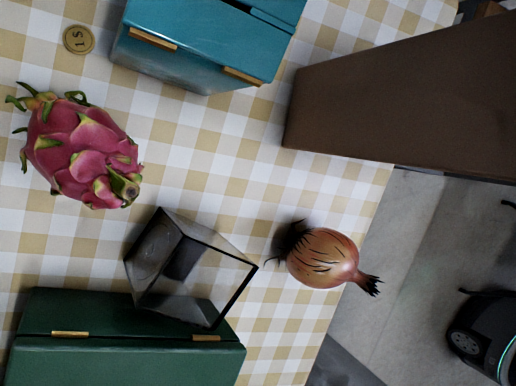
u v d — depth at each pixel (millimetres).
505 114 139
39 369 204
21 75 228
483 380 1946
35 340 206
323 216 335
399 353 1654
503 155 139
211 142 280
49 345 205
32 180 248
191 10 152
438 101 166
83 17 229
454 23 1218
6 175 243
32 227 258
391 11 294
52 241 265
